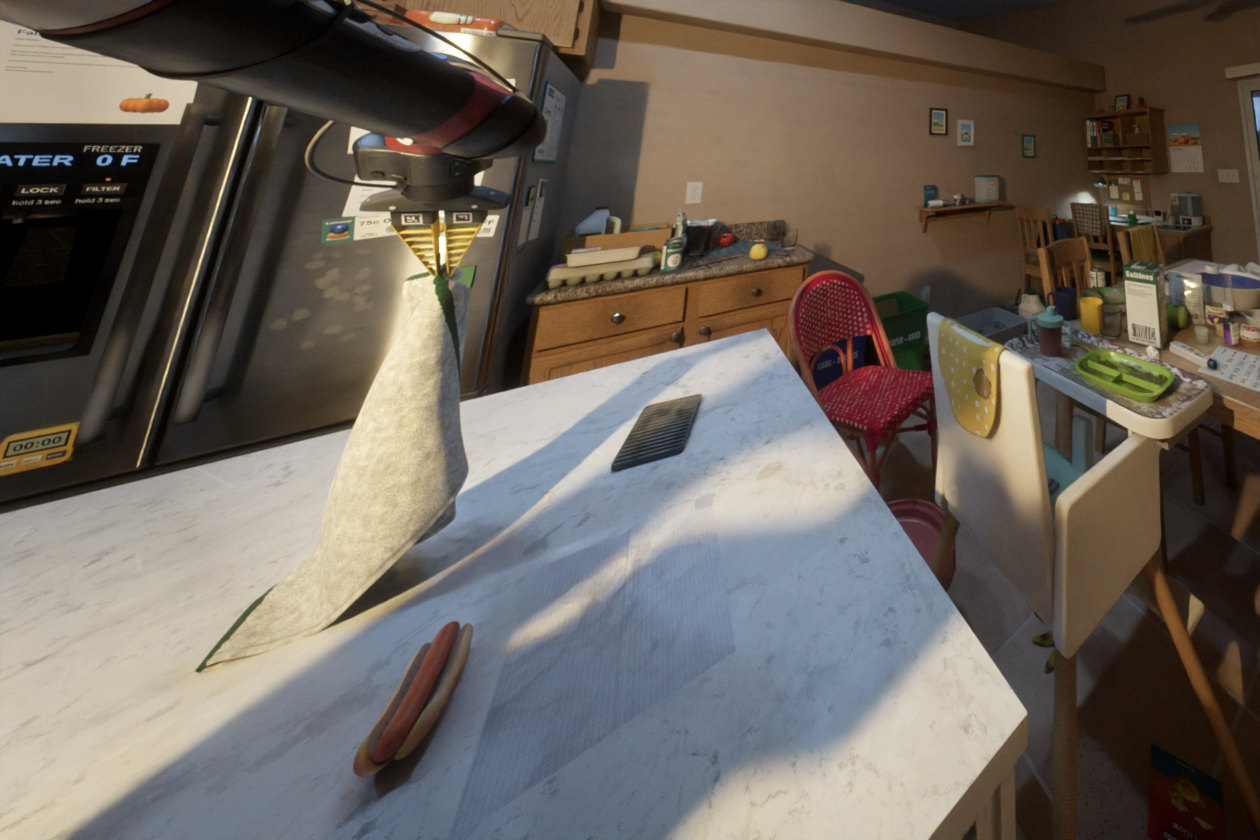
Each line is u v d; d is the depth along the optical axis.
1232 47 3.552
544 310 1.356
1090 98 4.599
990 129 3.563
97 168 0.853
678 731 0.398
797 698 0.421
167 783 0.369
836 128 2.690
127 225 0.864
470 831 0.339
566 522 0.636
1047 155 3.995
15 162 0.805
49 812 0.353
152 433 0.853
